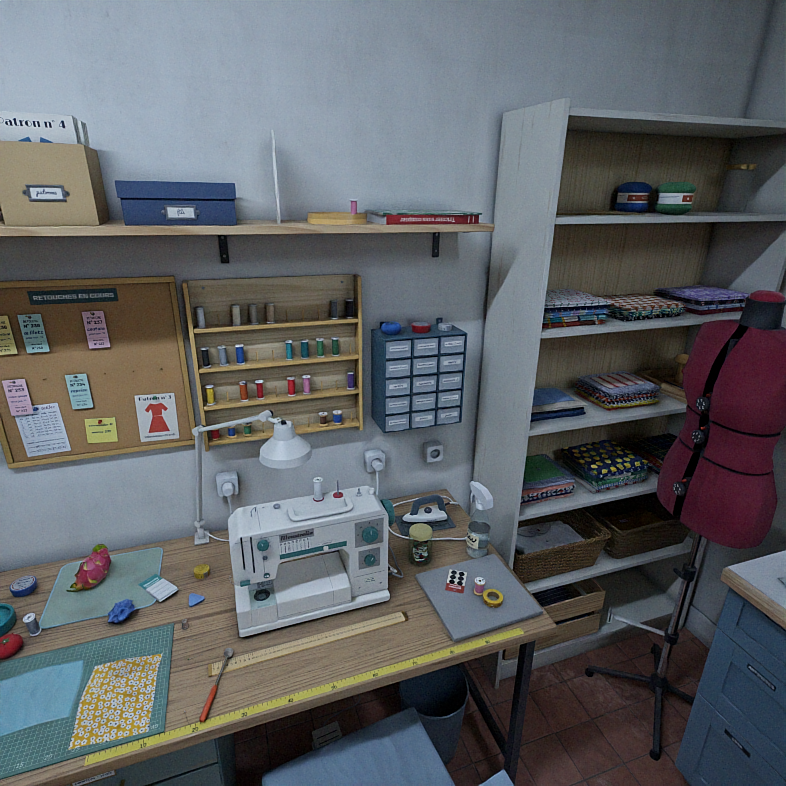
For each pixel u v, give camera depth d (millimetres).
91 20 1174
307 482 1780
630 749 1818
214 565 1550
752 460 1466
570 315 1566
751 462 1468
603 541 1950
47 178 1066
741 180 1823
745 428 1436
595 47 1578
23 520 1511
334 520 1284
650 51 1642
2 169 1036
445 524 1747
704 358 1523
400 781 1235
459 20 1426
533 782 1712
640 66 1648
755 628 1359
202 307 1430
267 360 1557
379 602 1404
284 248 1483
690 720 1588
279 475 1735
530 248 1473
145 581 1472
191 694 1159
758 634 1353
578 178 1683
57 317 1346
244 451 1662
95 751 1042
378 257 1583
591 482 1876
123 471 1556
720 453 1512
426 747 1309
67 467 1498
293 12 1293
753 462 1467
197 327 1445
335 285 1562
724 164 1855
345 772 1252
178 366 1489
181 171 1333
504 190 1567
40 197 1072
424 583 1472
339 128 1420
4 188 1047
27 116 1041
